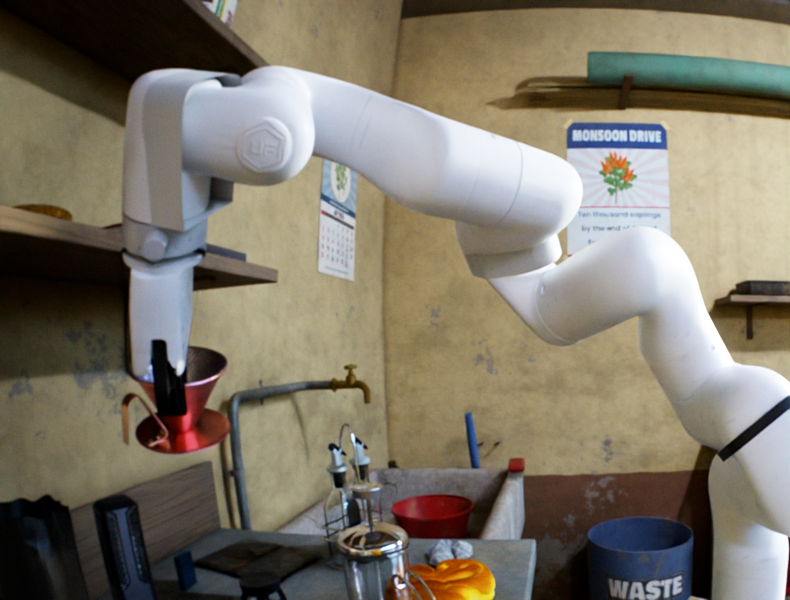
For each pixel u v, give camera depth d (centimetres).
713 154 218.3
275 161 31.1
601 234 217.5
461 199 42.8
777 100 202.3
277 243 124.4
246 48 64.9
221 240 98.5
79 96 49.5
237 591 66.6
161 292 32.4
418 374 216.6
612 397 222.8
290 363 134.2
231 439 98.8
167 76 25.6
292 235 132.6
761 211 221.5
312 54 129.4
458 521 156.8
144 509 69.6
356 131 42.0
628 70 184.5
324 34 134.5
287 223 129.1
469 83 208.8
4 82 33.5
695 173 218.4
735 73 186.6
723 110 217.2
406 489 186.8
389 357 215.2
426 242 212.9
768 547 62.1
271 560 77.9
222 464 99.6
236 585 68.5
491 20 206.9
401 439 218.0
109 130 58.5
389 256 212.2
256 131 29.1
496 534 124.7
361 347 189.4
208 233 93.2
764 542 62.4
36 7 32.2
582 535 226.2
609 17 210.5
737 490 60.2
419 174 40.6
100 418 62.9
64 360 54.7
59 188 49.9
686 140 217.1
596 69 183.6
